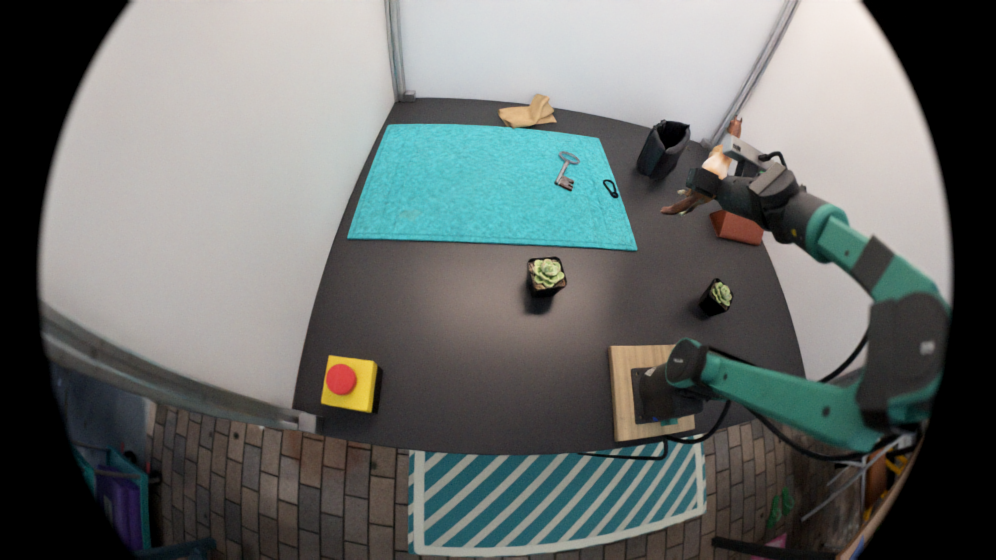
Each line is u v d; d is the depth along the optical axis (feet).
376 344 1.456
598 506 3.108
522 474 3.298
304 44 0.977
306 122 1.205
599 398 1.420
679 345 1.122
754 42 1.609
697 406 1.098
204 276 0.700
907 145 0.542
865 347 0.995
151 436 2.482
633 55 2.097
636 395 1.378
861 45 0.616
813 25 0.979
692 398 1.131
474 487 3.173
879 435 0.235
